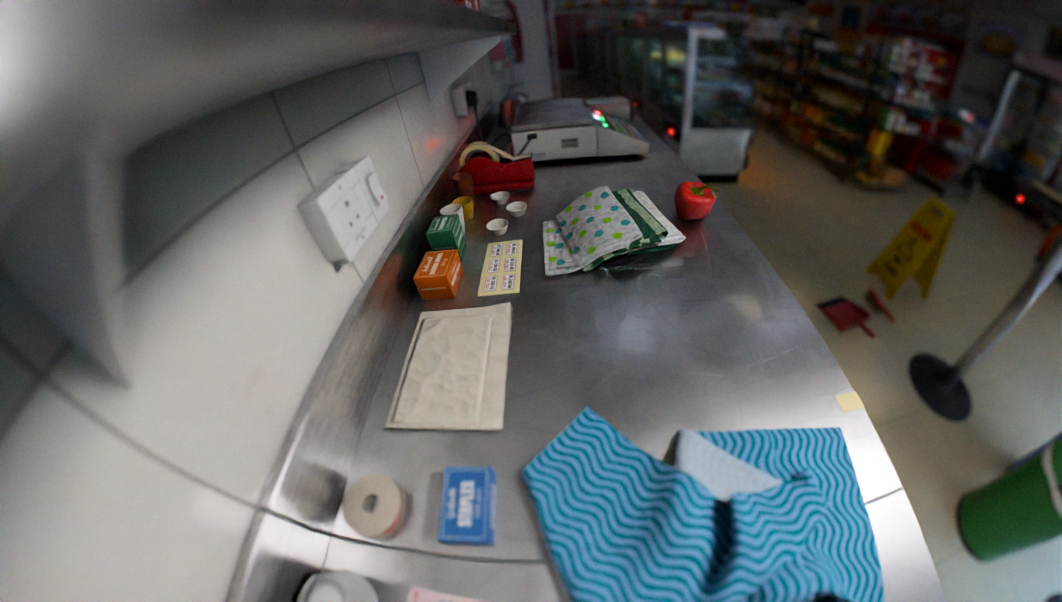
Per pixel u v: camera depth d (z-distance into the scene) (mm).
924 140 2282
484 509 268
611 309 473
